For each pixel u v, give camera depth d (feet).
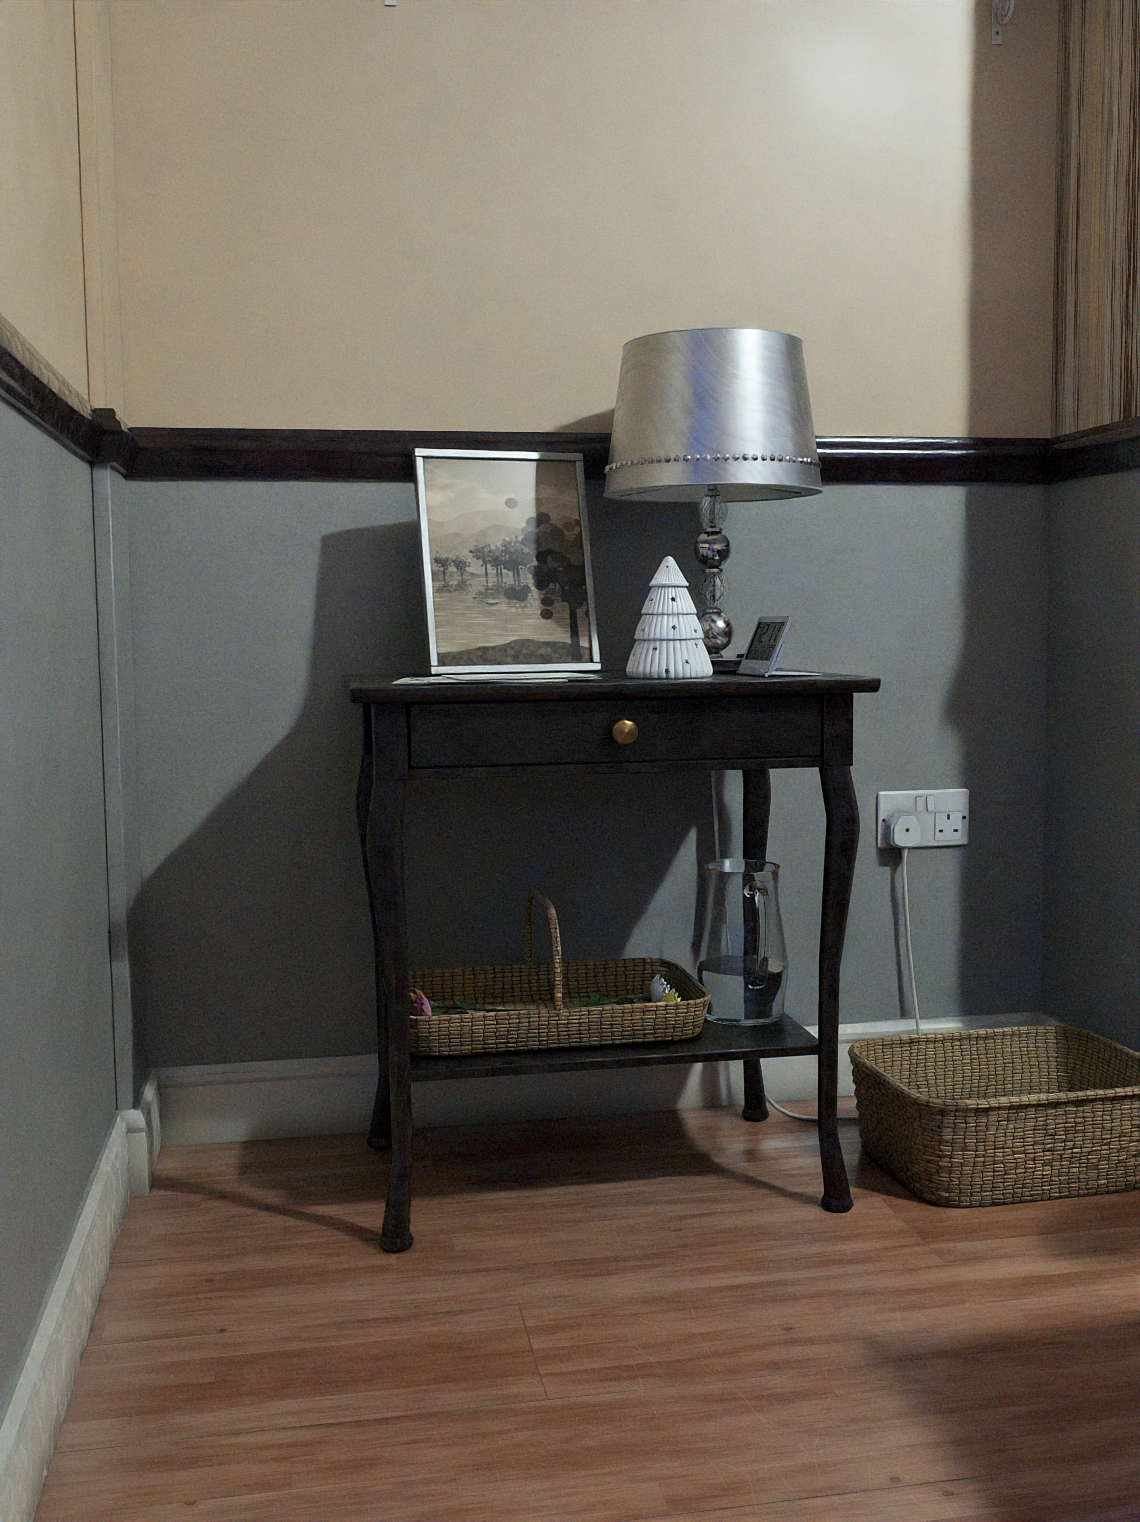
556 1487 4.013
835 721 5.669
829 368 6.964
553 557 6.389
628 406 6.041
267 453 6.470
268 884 6.688
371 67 6.469
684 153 6.752
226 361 6.462
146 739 6.536
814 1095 7.206
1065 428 7.057
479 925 6.882
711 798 7.036
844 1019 7.257
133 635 6.488
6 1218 3.905
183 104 6.340
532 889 6.247
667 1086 7.063
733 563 6.958
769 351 5.891
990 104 6.998
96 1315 5.040
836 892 5.725
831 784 5.692
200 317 6.427
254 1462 4.148
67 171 5.454
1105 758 6.781
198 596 6.525
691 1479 4.044
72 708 5.235
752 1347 4.770
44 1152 4.472
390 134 6.508
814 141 6.858
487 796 6.838
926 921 7.293
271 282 6.469
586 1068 5.689
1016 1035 6.803
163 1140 6.647
